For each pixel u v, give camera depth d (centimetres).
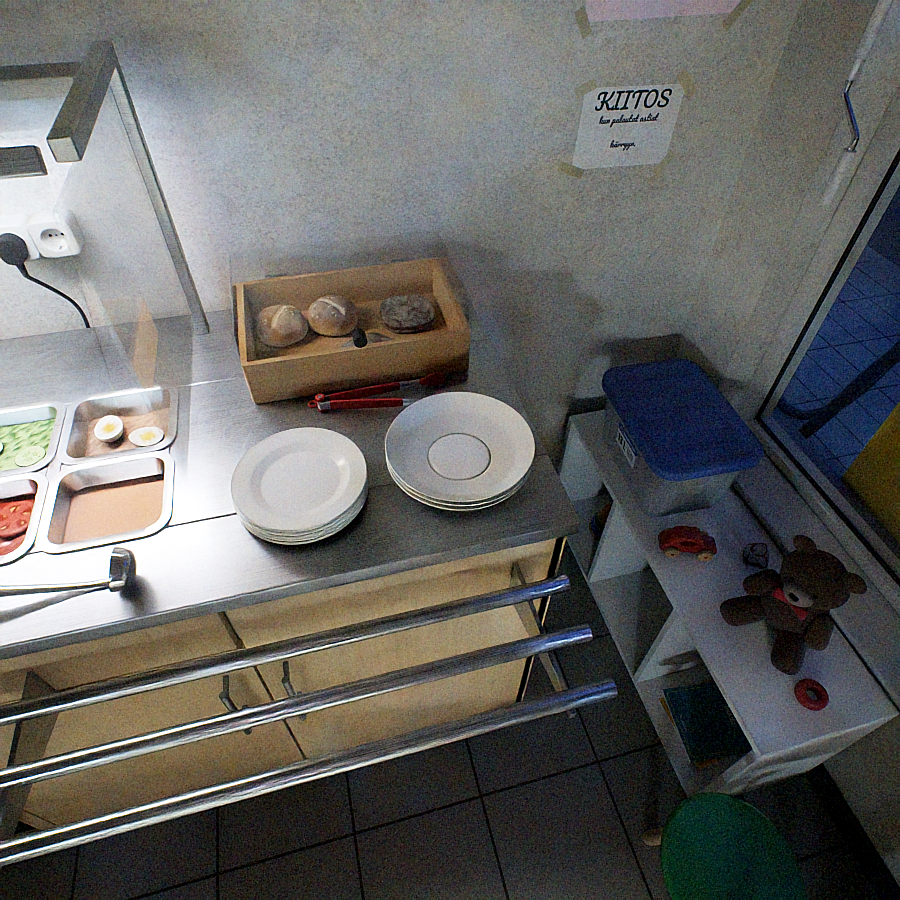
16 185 99.3
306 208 114.1
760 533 140.5
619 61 109.5
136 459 92.6
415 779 144.7
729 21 109.2
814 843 136.7
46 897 128.5
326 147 107.3
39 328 117.6
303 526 79.5
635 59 109.9
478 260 131.8
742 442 133.3
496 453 90.7
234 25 91.5
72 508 90.6
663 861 111.9
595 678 161.7
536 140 116.0
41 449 96.9
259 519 80.3
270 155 105.9
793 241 124.6
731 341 145.4
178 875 131.3
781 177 121.7
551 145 117.5
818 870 133.3
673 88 115.5
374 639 100.2
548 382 165.1
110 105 94.7
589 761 147.8
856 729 113.7
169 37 90.5
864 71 101.5
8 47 86.7
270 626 88.7
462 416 95.0
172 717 101.8
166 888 129.8
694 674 156.9
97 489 93.1
